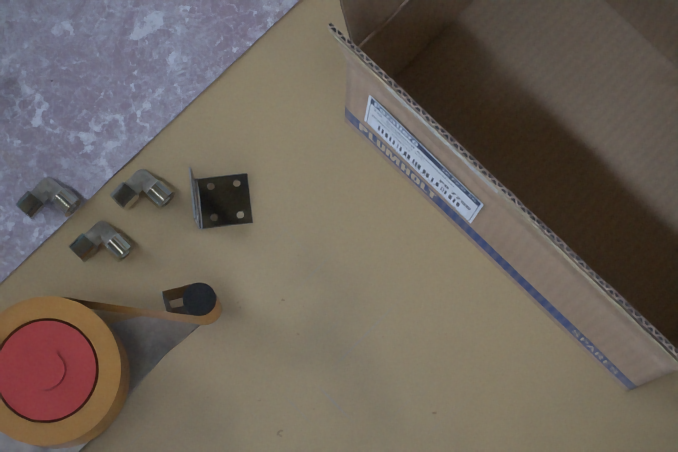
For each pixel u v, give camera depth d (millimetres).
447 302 1097
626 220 1105
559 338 1092
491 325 1094
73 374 1032
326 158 1119
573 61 1129
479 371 1087
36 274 1100
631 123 1120
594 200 1108
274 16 1138
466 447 1076
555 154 1115
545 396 1084
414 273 1101
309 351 1090
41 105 1124
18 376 1031
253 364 1088
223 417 1080
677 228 1104
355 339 1092
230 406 1082
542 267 990
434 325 1094
